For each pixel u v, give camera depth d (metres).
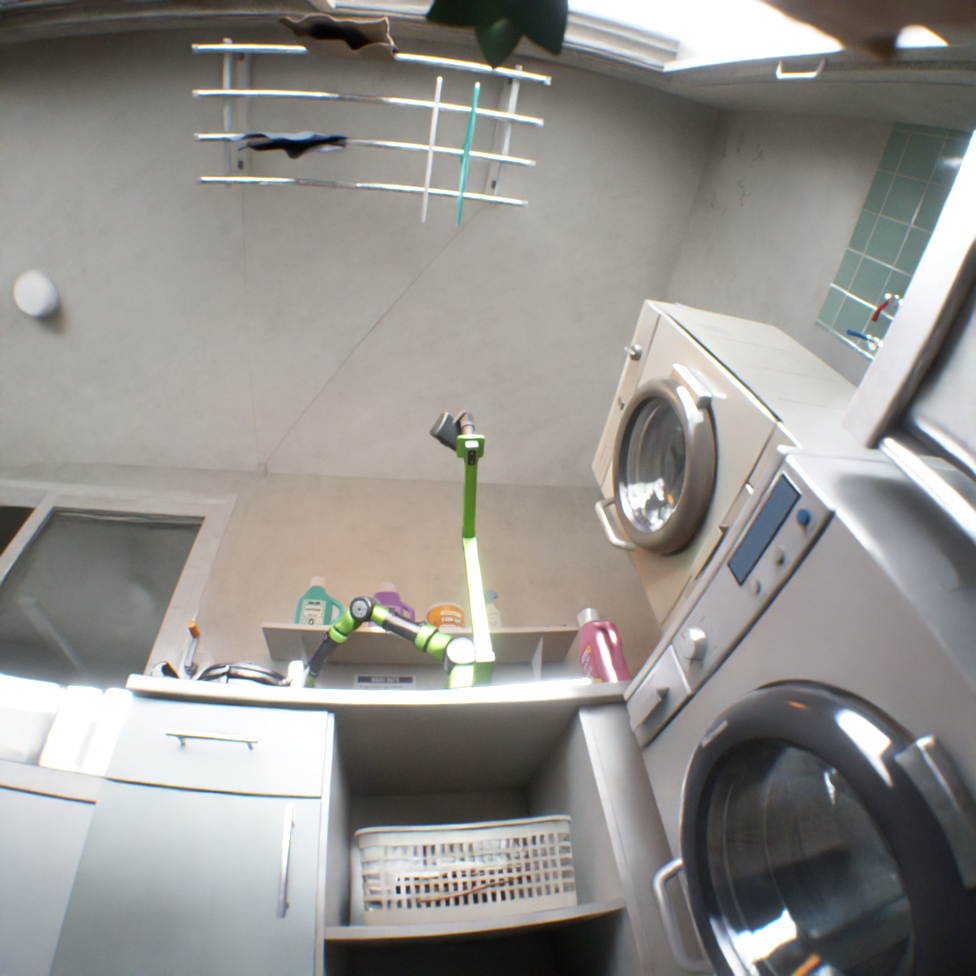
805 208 1.141
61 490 1.864
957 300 0.391
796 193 1.169
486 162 1.549
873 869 0.590
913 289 0.432
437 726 0.945
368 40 1.040
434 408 2.136
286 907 0.566
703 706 0.660
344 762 1.031
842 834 0.641
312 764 0.765
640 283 1.887
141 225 1.481
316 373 1.960
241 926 0.537
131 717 0.746
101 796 0.624
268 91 1.158
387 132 1.446
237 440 2.098
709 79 1.085
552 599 1.903
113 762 0.674
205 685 0.815
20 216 1.348
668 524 0.877
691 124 1.512
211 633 1.517
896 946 0.457
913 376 0.446
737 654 0.602
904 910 0.482
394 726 0.927
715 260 1.576
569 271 1.830
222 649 1.481
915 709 0.341
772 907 0.497
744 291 1.428
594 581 2.011
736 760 0.538
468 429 1.181
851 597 0.433
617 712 0.960
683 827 0.585
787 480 0.534
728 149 1.455
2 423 1.832
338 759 0.910
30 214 1.355
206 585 1.666
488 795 1.253
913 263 0.834
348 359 1.943
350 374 1.985
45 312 1.541
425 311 1.864
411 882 0.693
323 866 0.648
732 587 0.623
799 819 0.652
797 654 0.497
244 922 0.543
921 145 0.769
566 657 1.696
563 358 2.061
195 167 1.404
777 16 0.110
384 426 2.159
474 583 1.173
